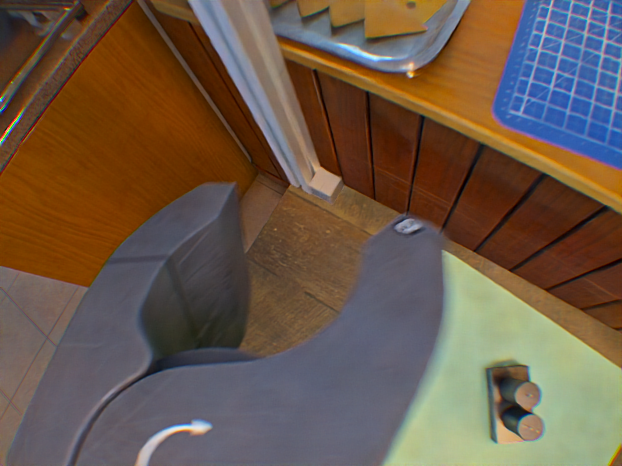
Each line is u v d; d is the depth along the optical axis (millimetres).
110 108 812
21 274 1616
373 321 91
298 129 496
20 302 1579
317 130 849
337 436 72
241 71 380
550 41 449
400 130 650
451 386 532
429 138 620
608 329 516
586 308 854
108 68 756
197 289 126
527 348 527
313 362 83
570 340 519
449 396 529
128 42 764
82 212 884
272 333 599
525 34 457
